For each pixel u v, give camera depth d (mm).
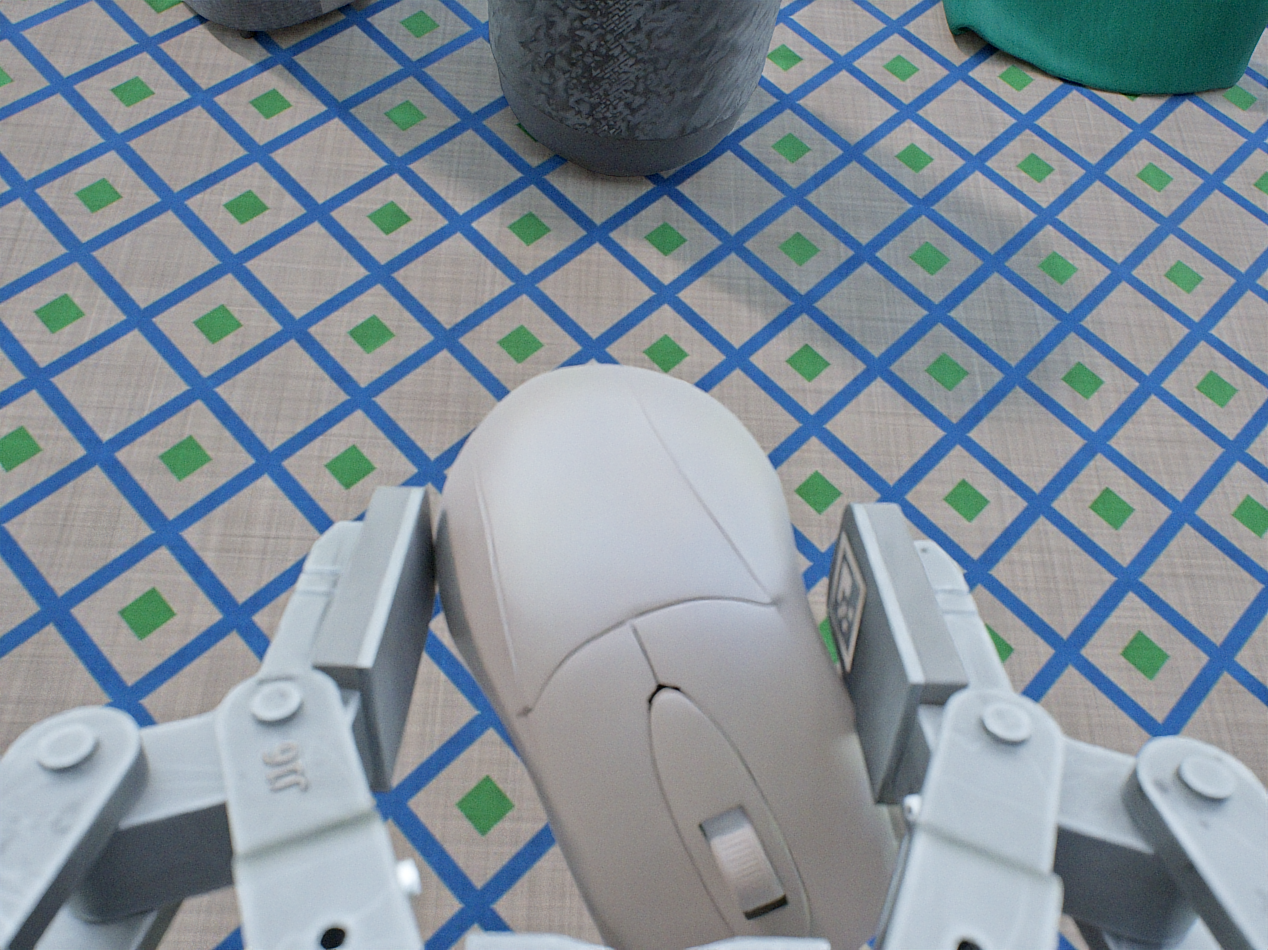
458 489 137
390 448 451
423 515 135
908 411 487
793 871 133
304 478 440
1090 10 600
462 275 497
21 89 522
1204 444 496
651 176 539
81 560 414
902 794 115
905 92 588
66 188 497
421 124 539
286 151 522
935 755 99
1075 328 521
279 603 414
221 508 430
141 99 527
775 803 129
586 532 123
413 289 491
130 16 553
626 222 523
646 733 123
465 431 458
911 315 514
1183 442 495
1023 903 80
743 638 123
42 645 397
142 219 493
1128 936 104
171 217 495
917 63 600
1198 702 434
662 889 132
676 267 513
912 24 615
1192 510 478
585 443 129
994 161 570
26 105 518
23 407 442
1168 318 530
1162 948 103
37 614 402
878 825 135
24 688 389
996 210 553
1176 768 99
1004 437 486
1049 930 78
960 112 585
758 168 549
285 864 80
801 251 526
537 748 126
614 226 521
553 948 82
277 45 555
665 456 128
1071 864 101
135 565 415
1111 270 541
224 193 505
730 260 519
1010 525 464
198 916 360
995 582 451
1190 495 482
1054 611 447
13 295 467
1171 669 440
